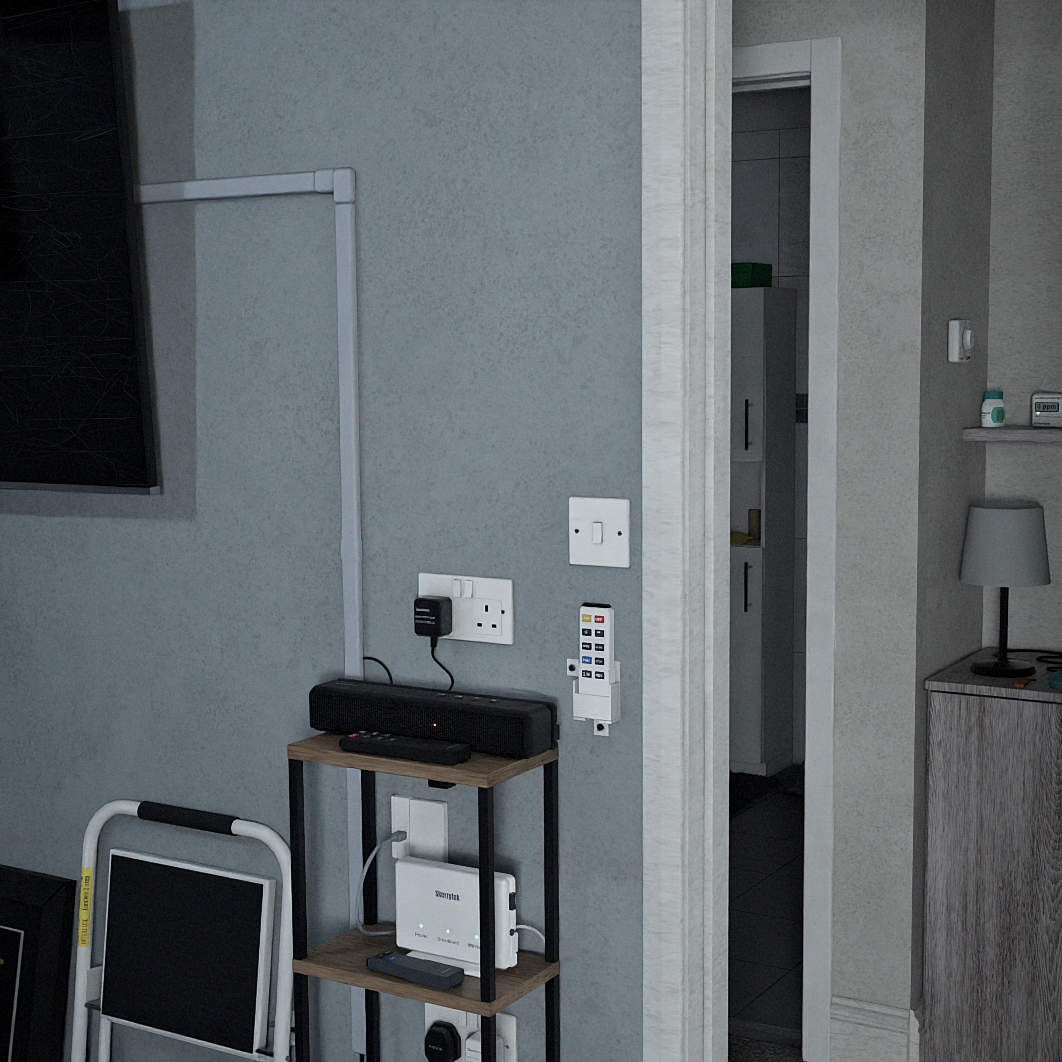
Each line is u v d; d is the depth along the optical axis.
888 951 3.444
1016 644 3.704
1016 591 3.693
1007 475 3.680
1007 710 3.282
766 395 5.676
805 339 5.856
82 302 2.418
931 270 3.326
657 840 2.109
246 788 2.468
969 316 3.551
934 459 3.398
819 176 3.350
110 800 2.613
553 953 2.176
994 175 3.633
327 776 2.388
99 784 2.622
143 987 2.546
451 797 2.281
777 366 5.744
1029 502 3.661
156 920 2.538
